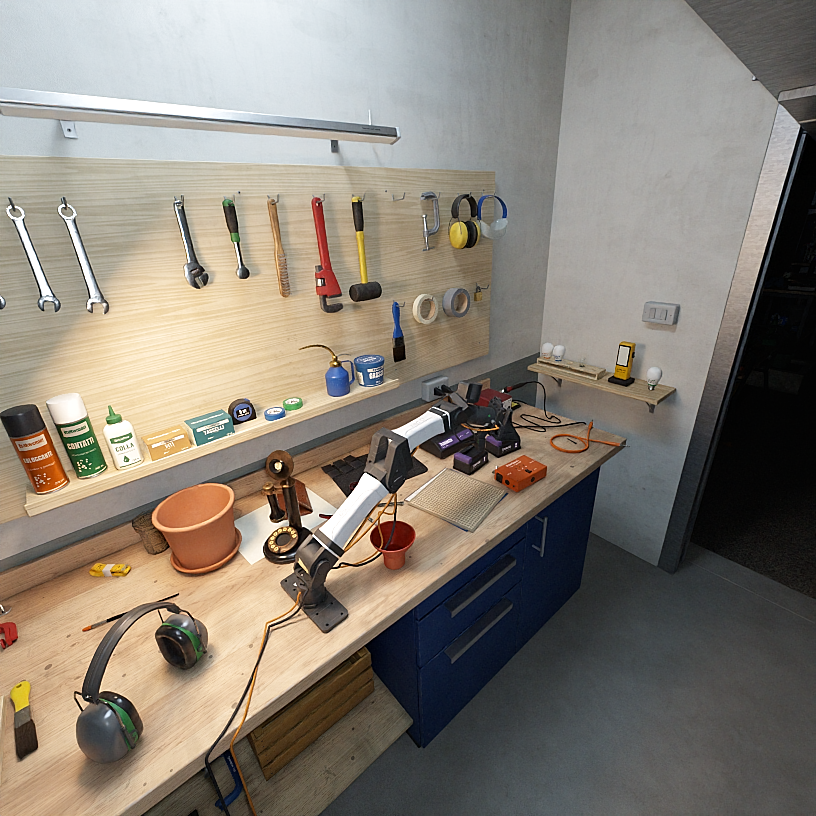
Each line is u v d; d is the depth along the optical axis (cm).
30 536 107.5
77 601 104.6
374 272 147.4
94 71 91.0
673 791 136.7
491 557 134.2
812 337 525.2
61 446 103.4
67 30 86.7
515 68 166.7
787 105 113.7
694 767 142.3
